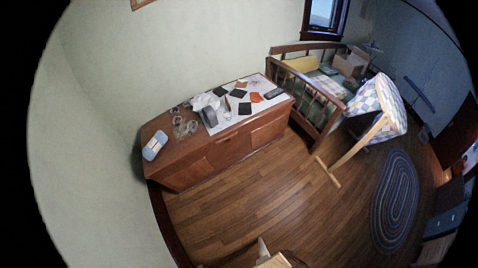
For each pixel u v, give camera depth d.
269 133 1.044
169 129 0.744
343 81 1.106
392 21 0.941
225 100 0.832
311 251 0.713
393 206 0.763
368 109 0.586
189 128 0.718
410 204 0.684
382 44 1.599
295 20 0.888
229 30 0.733
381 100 0.466
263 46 0.982
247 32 0.811
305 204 0.953
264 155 1.225
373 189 0.939
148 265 0.310
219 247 0.762
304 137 1.332
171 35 0.547
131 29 0.349
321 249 0.710
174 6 0.412
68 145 0.166
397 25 0.890
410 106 1.455
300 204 0.957
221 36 0.741
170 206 0.927
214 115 0.685
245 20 0.722
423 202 0.591
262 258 0.324
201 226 0.855
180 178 0.779
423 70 0.860
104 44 0.274
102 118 0.519
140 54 0.501
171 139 0.701
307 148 1.257
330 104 0.929
